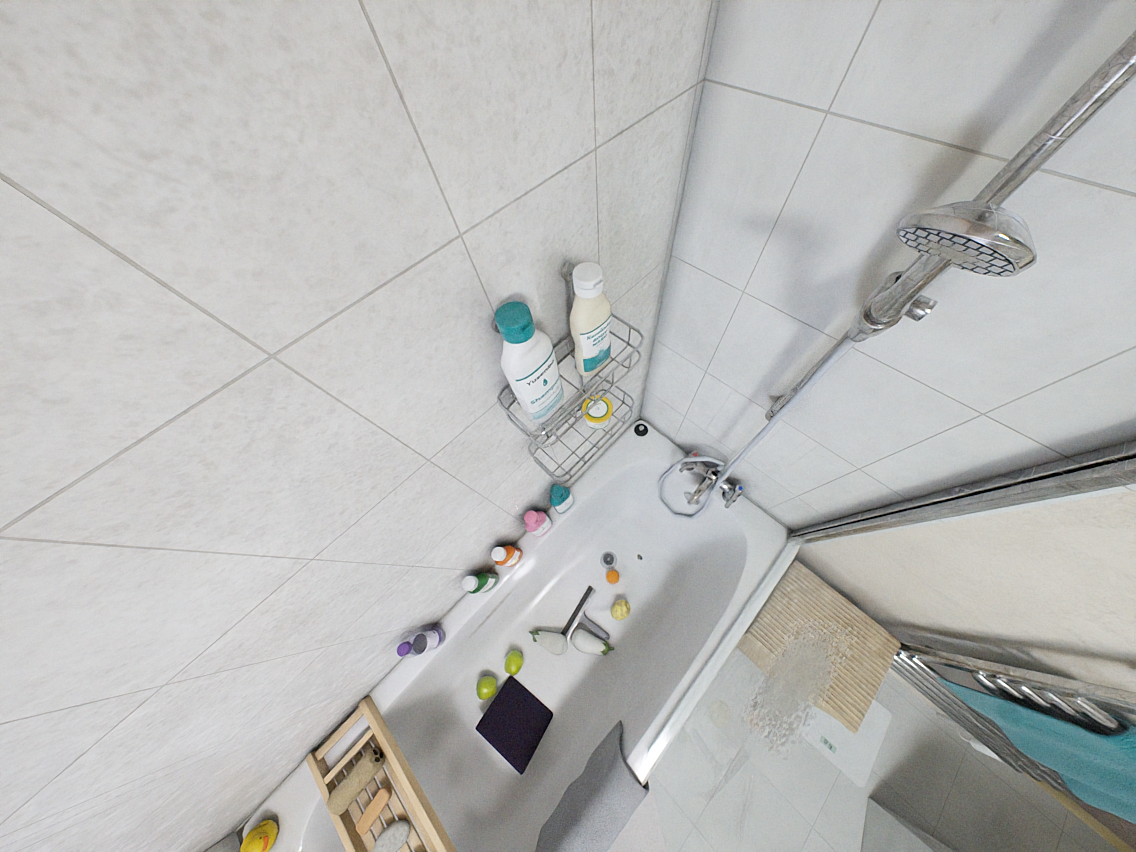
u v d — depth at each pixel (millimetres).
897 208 378
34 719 299
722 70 402
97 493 234
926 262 285
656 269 641
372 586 593
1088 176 282
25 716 292
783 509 1010
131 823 502
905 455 589
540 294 443
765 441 842
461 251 323
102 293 183
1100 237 298
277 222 216
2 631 243
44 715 303
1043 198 305
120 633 308
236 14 161
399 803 835
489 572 1070
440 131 251
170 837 617
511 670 1239
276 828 826
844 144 372
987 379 429
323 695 727
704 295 658
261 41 171
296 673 585
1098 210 289
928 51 294
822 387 612
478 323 395
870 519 722
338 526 434
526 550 1092
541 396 455
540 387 438
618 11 292
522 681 1285
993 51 273
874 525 703
